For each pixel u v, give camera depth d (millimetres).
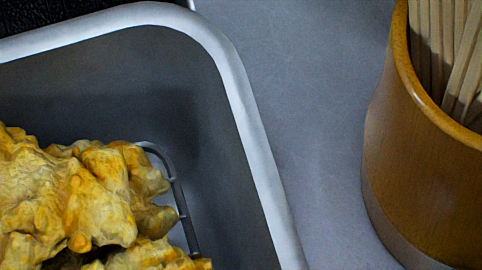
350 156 625
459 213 532
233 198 608
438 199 532
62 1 701
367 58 645
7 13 698
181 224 652
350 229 611
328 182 620
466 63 481
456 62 484
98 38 606
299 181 620
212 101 615
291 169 622
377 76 642
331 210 614
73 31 603
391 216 573
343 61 644
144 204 608
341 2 657
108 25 605
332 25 652
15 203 567
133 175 605
